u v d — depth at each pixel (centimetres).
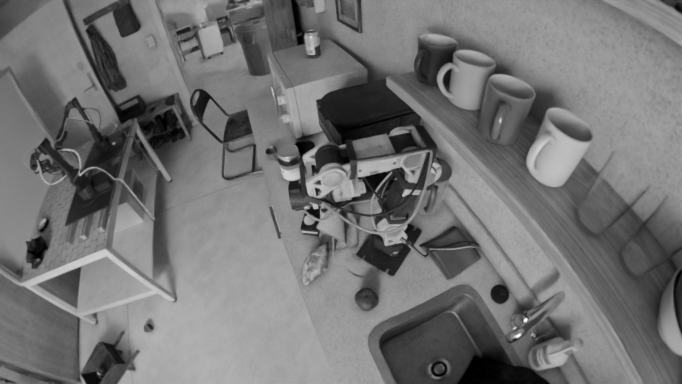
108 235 110.7
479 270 72.6
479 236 76.3
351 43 121.7
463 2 51.5
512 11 40.6
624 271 23.2
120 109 239.1
